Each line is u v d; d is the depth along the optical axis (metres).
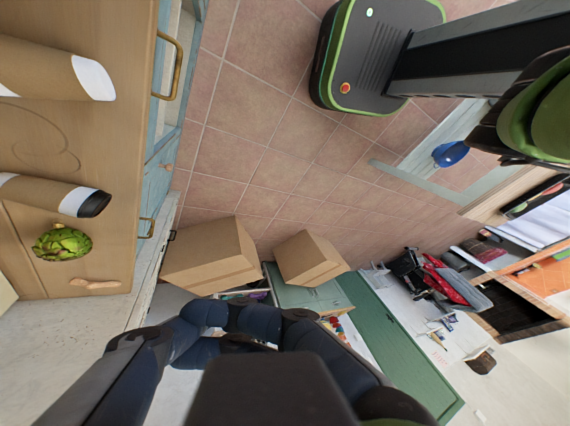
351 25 0.665
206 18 0.707
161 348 0.066
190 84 0.792
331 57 0.739
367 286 3.147
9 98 0.209
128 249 0.428
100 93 0.199
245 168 1.228
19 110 0.218
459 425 1.752
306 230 1.926
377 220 2.252
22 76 0.168
